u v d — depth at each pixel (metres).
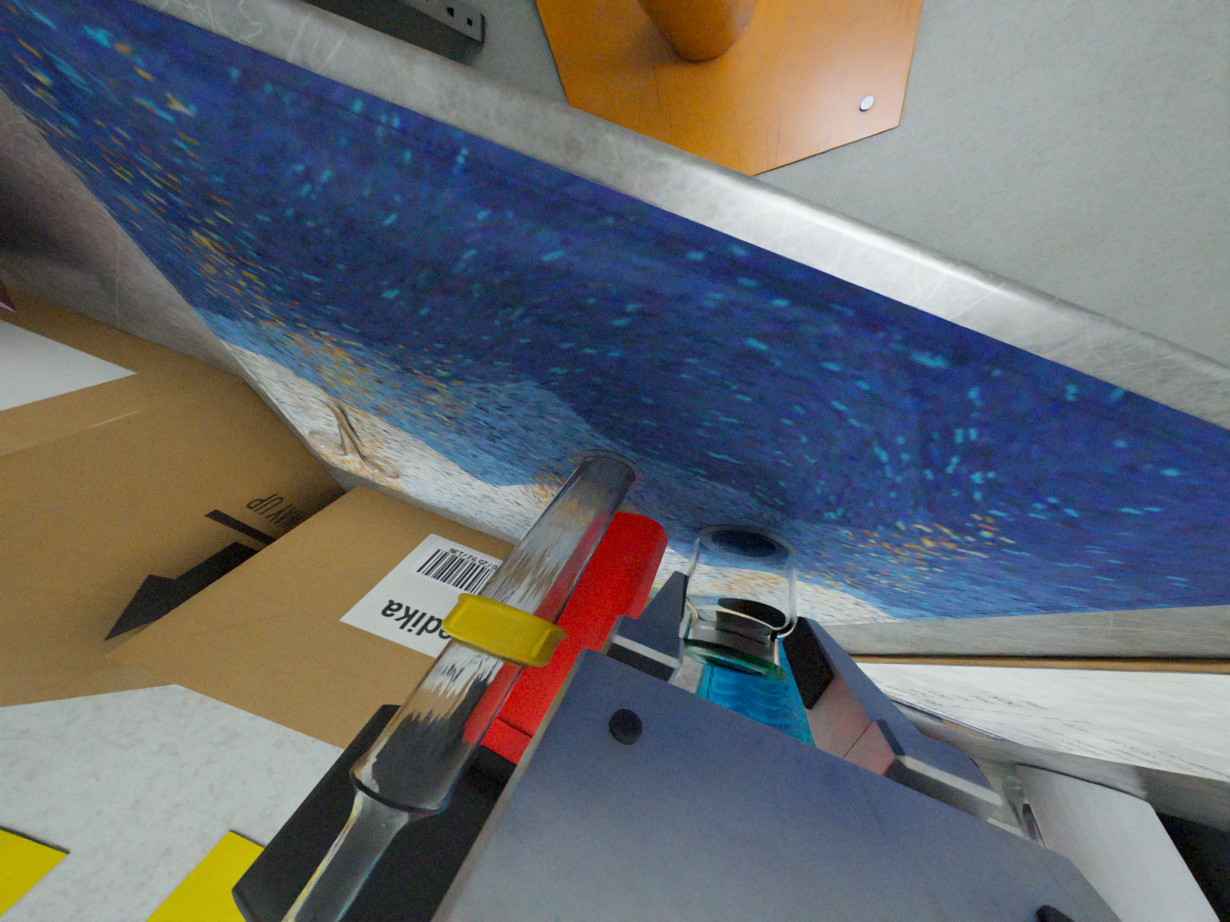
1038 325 0.062
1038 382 0.068
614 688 0.068
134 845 0.293
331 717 0.195
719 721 0.067
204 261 0.119
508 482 0.190
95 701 0.341
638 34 0.544
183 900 0.280
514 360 0.110
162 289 0.145
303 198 0.086
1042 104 0.487
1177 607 0.106
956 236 0.623
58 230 0.134
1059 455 0.078
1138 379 0.064
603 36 0.557
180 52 0.069
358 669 0.213
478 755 0.098
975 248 0.628
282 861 0.086
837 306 0.068
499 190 0.071
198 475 0.203
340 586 0.241
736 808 0.052
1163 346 0.059
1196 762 0.198
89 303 0.178
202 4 0.062
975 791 0.066
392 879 0.079
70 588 0.181
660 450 0.124
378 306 0.109
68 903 0.268
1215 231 0.528
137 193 0.103
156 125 0.083
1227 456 0.068
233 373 0.192
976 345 0.066
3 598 0.159
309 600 0.231
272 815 0.323
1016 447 0.080
